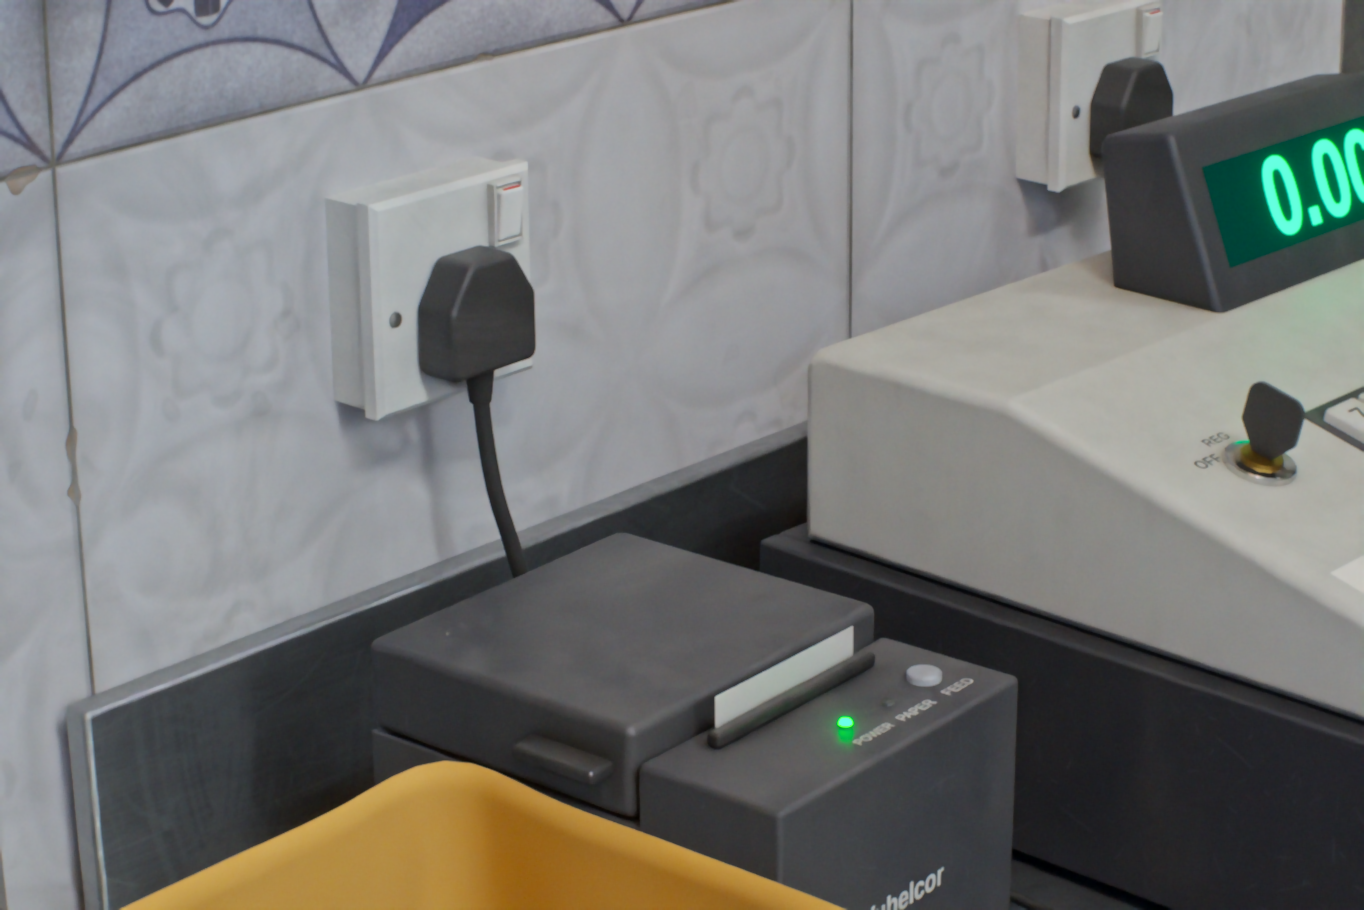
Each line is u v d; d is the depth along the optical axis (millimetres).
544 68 1302
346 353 1243
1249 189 1352
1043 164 1554
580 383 1362
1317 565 1154
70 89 1122
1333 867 1153
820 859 1067
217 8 1165
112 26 1130
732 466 1419
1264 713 1158
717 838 1063
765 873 1053
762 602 1180
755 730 1103
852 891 1087
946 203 1529
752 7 1391
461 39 1263
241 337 1211
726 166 1402
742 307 1432
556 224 1329
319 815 1271
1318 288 1366
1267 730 1159
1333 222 1391
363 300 1224
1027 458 1222
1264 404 1202
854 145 1466
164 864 1213
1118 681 1205
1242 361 1290
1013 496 1232
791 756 1083
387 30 1232
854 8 1444
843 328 1491
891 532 1283
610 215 1352
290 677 1242
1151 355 1280
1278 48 1729
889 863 1102
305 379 1242
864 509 1290
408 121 1252
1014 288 1363
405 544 1304
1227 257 1334
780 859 1049
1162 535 1184
